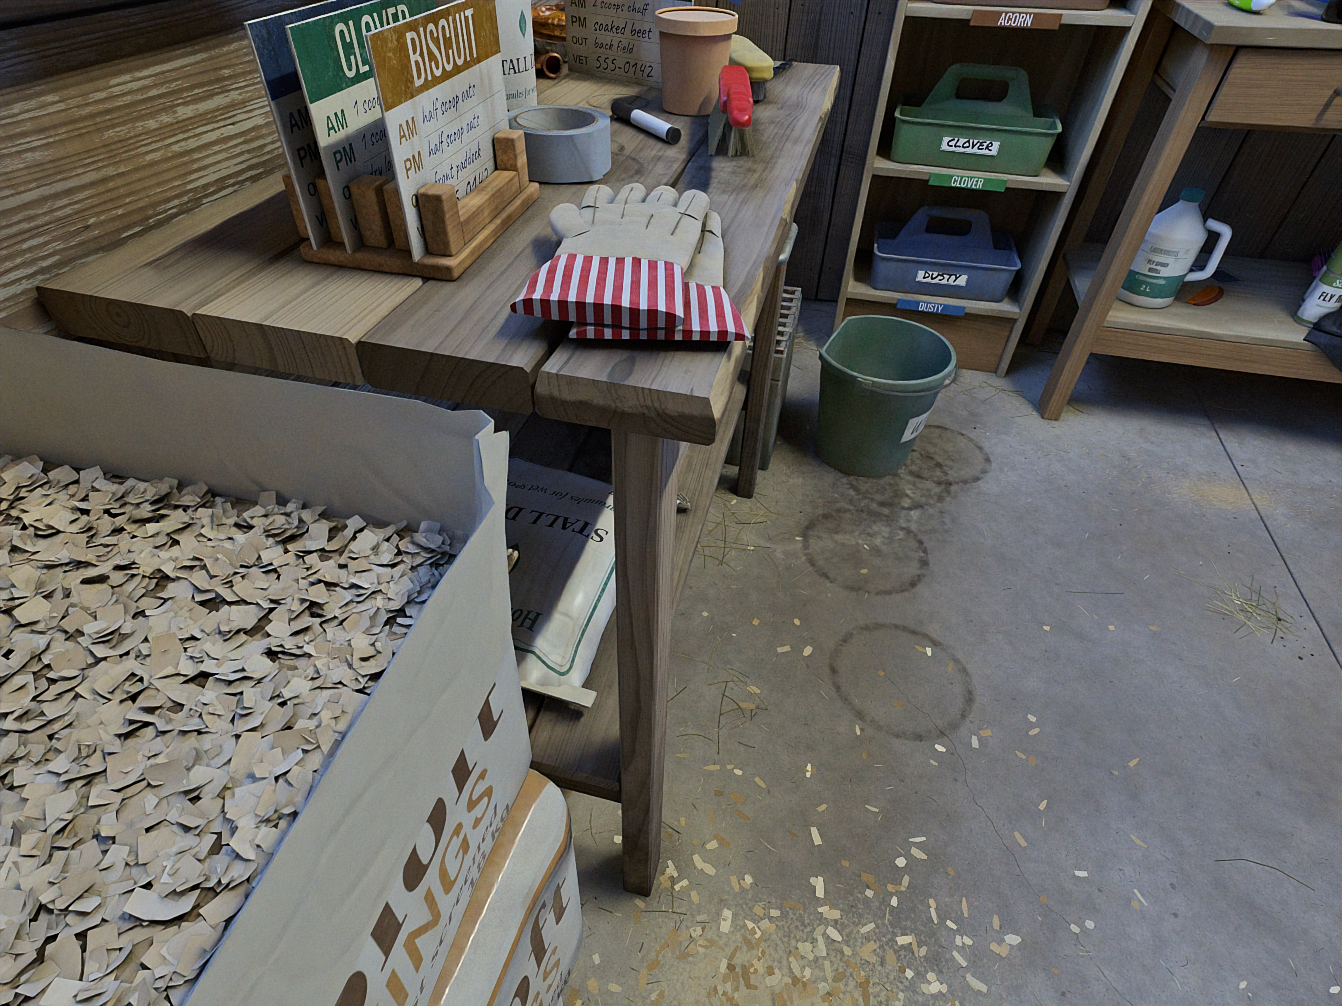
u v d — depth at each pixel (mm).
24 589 392
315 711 343
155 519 436
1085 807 1181
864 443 1711
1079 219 2052
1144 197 1614
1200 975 1013
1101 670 1380
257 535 420
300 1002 269
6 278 547
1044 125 1855
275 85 521
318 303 551
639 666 711
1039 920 1055
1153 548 1627
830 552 1592
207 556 412
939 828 1148
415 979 390
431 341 515
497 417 1412
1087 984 1000
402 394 1075
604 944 1016
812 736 1259
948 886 1085
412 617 388
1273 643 1440
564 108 796
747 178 787
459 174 622
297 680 352
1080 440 1923
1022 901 1073
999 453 1873
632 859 993
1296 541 1656
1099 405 2048
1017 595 1513
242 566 409
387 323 532
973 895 1077
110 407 437
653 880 1067
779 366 1603
